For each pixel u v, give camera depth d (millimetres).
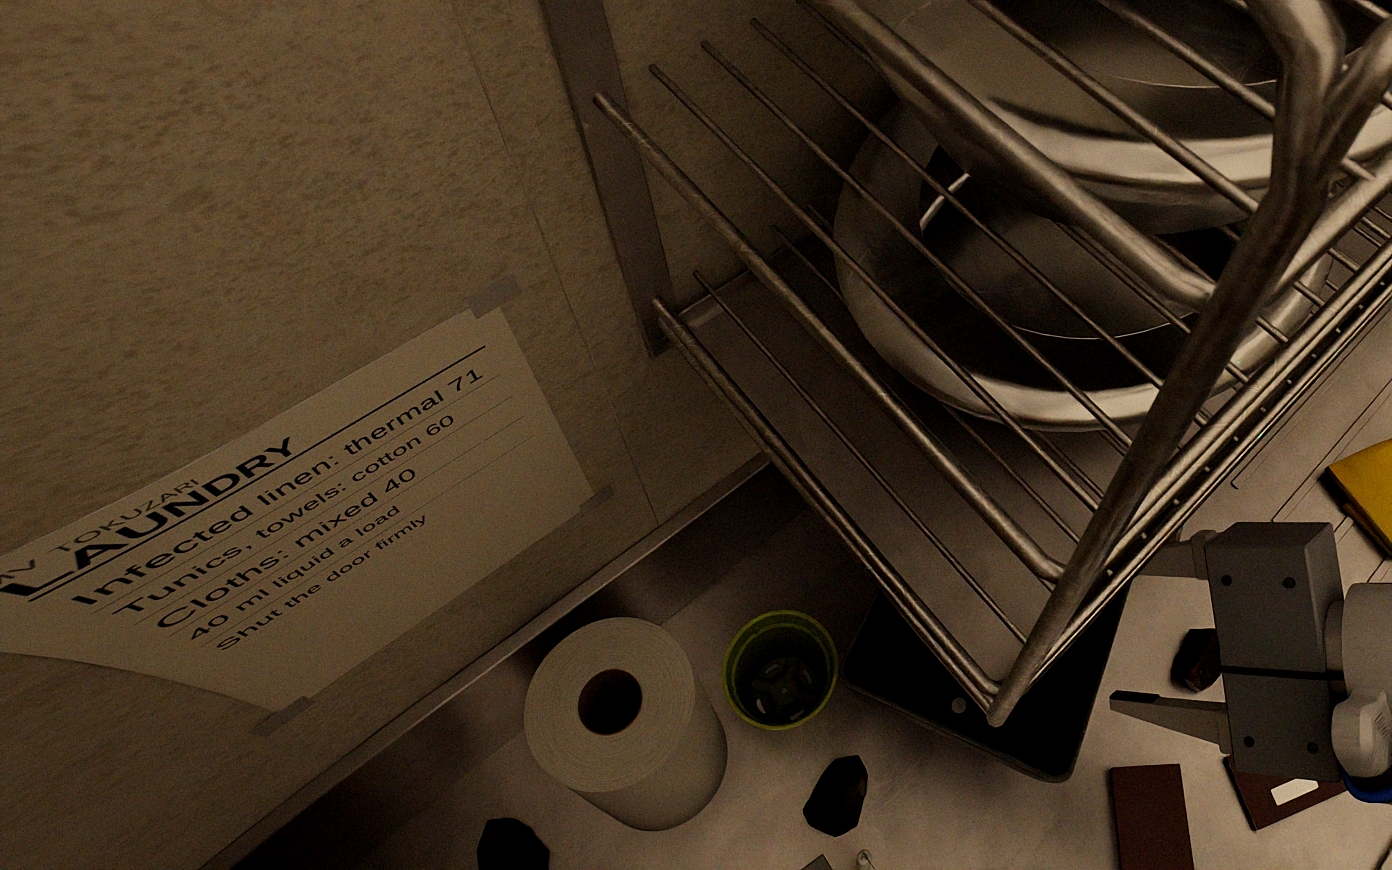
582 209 482
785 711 834
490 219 443
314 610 521
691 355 565
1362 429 1084
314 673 558
